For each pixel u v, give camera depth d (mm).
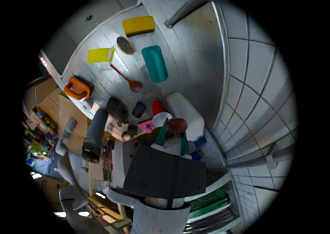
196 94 337
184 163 86
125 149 1368
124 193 60
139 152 74
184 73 277
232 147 185
